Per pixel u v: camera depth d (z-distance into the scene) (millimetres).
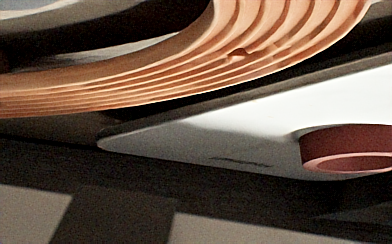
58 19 396
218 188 665
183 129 487
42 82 400
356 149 486
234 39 357
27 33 410
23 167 578
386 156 521
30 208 71
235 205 671
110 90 413
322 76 418
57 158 593
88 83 401
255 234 73
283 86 432
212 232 72
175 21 402
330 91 431
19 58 441
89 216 69
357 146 486
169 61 379
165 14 394
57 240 64
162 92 419
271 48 366
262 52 371
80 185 75
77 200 72
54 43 423
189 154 540
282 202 698
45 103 429
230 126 484
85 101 425
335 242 73
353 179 673
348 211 700
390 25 413
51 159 590
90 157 607
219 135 501
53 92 407
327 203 725
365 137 487
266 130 494
